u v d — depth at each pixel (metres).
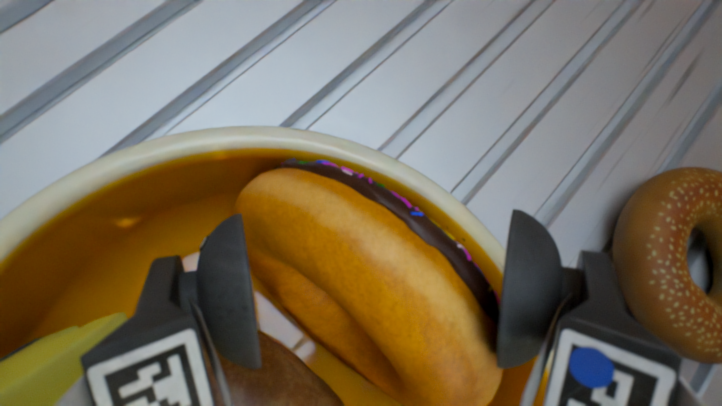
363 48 0.234
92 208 0.133
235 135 0.137
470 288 0.111
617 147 0.258
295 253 0.114
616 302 0.084
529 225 0.104
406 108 0.232
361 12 0.239
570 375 0.080
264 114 0.215
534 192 0.239
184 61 0.211
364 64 0.246
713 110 0.284
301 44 0.227
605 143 0.265
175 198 0.168
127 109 0.201
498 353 0.099
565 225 0.239
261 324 0.192
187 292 0.106
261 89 0.217
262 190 0.125
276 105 0.217
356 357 0.167
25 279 0.134
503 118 0.244
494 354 0.116
